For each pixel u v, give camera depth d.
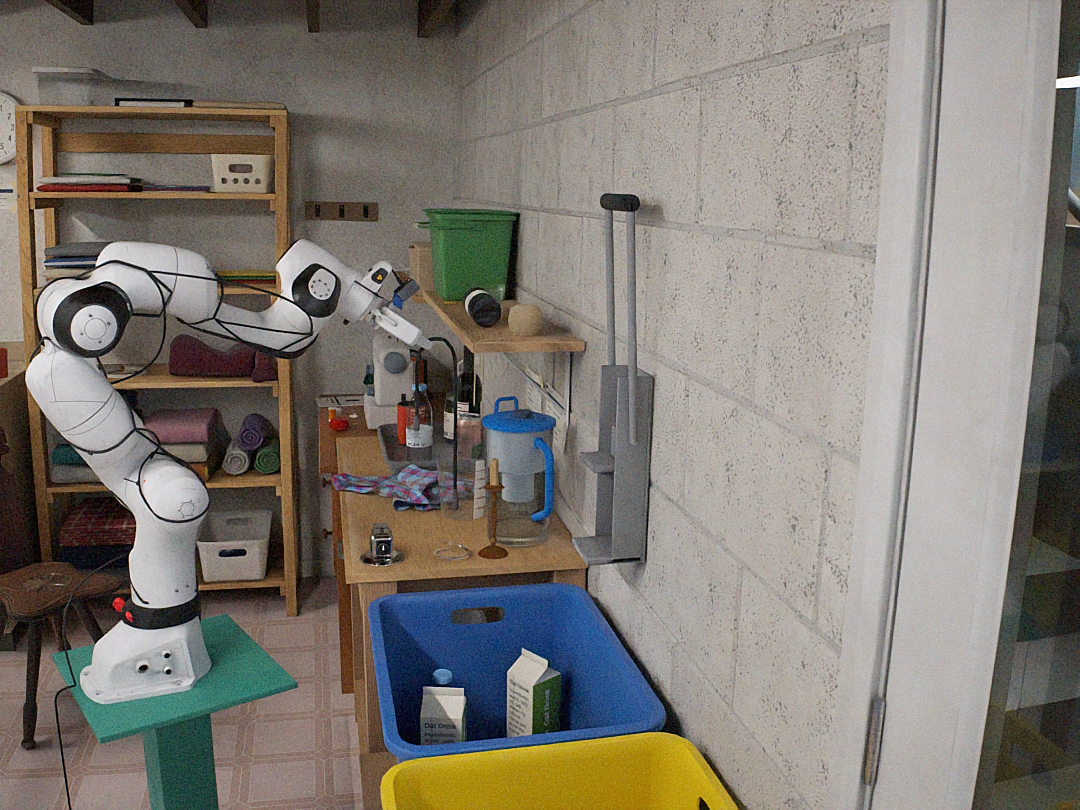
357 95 3.596
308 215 3.608
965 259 0.760
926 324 0.813
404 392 3.200
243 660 1.704
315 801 2.401
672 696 1.435
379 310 1.750
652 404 1.501
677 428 1.396
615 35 1.660
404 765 1.208
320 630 3.377
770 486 1.109
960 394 0.769
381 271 1.791
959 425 0.770
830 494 0.975
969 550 0.757
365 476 2.337
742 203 1.171
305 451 3.768
